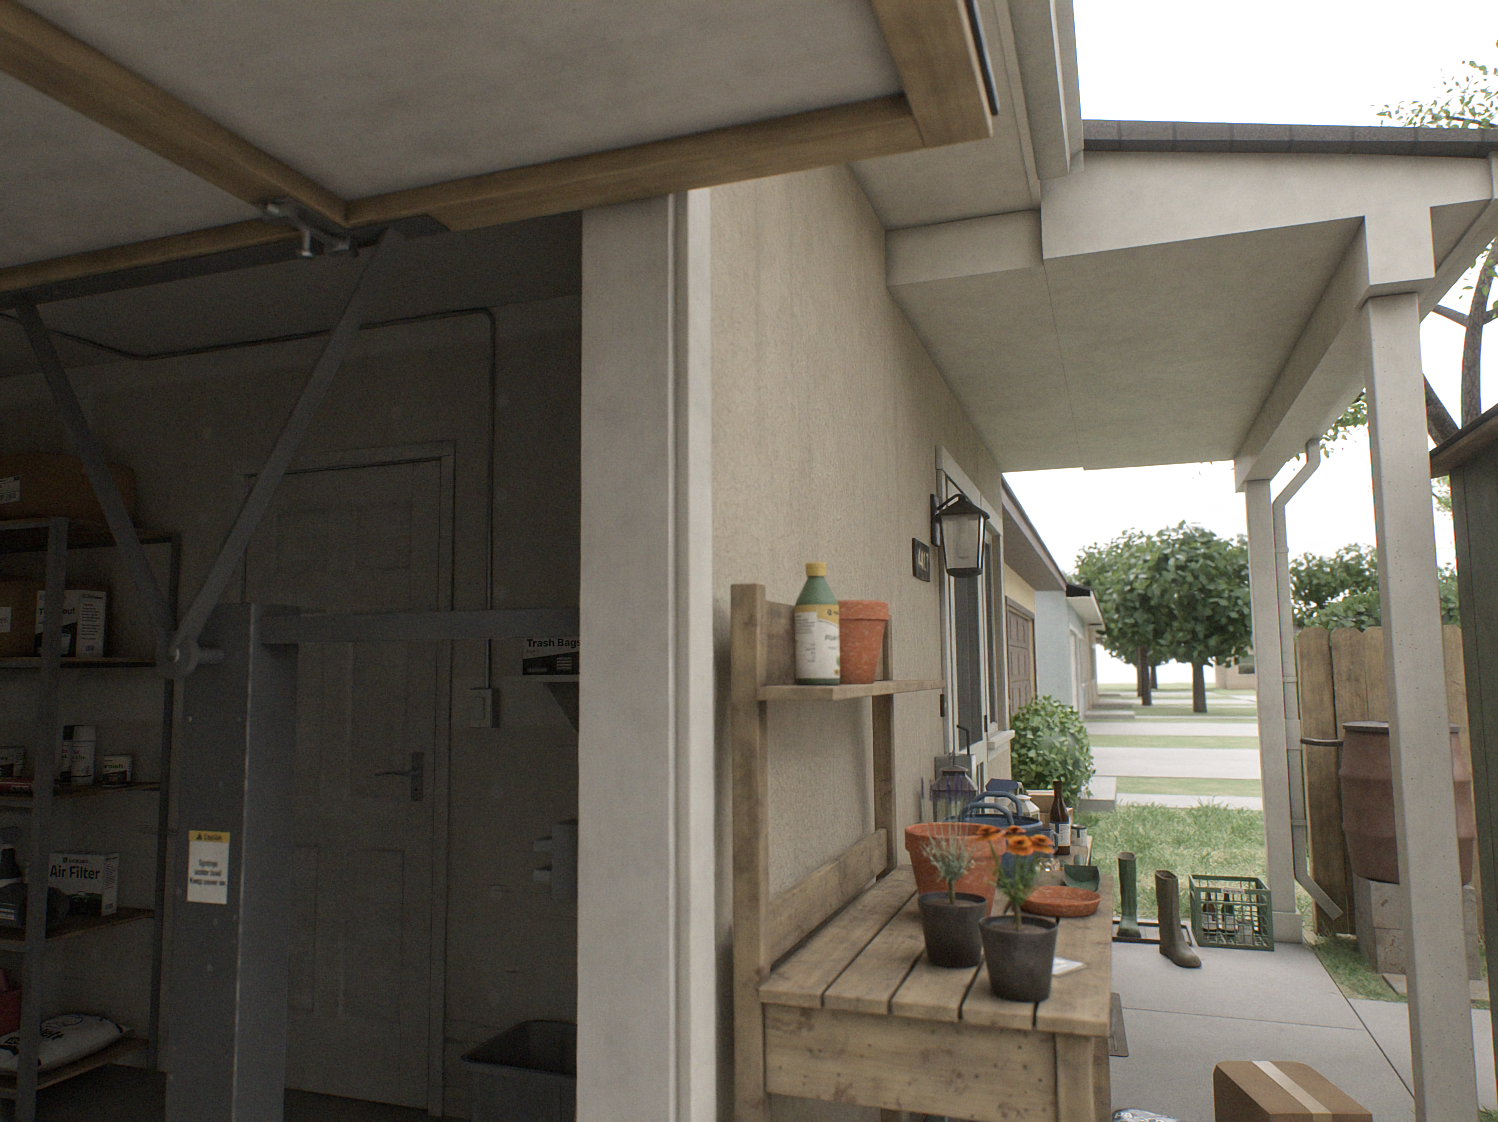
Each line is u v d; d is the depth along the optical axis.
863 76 1.321
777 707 1.951
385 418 3.474
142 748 3.700
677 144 1.462
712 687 1.586
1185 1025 3.899
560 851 1.553
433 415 3.410
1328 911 5.087
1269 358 3.842
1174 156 2.799
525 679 2.953
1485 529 2.743
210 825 1.792
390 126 1.431
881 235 3.059
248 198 1.558
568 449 3.228
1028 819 2.378
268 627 1.811
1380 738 4.671
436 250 2.920
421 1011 3.223
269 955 1.807
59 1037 3.332
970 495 4.502
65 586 3.593
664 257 1.561
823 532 2.311
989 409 4.559
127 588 3.793
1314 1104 2.701
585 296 1.601
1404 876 2.595
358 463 3.479
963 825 2.033
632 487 1.544
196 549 3.699
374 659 3.406
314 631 1.777
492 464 3.301
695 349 1.579
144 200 1.646
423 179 1.584
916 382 3.513
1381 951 4.589
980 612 4.654
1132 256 2.880
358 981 3.314
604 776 1.517
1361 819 4.708
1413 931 2.541
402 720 3.355
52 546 3.287
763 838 1.602
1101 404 4.487
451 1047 3.177
